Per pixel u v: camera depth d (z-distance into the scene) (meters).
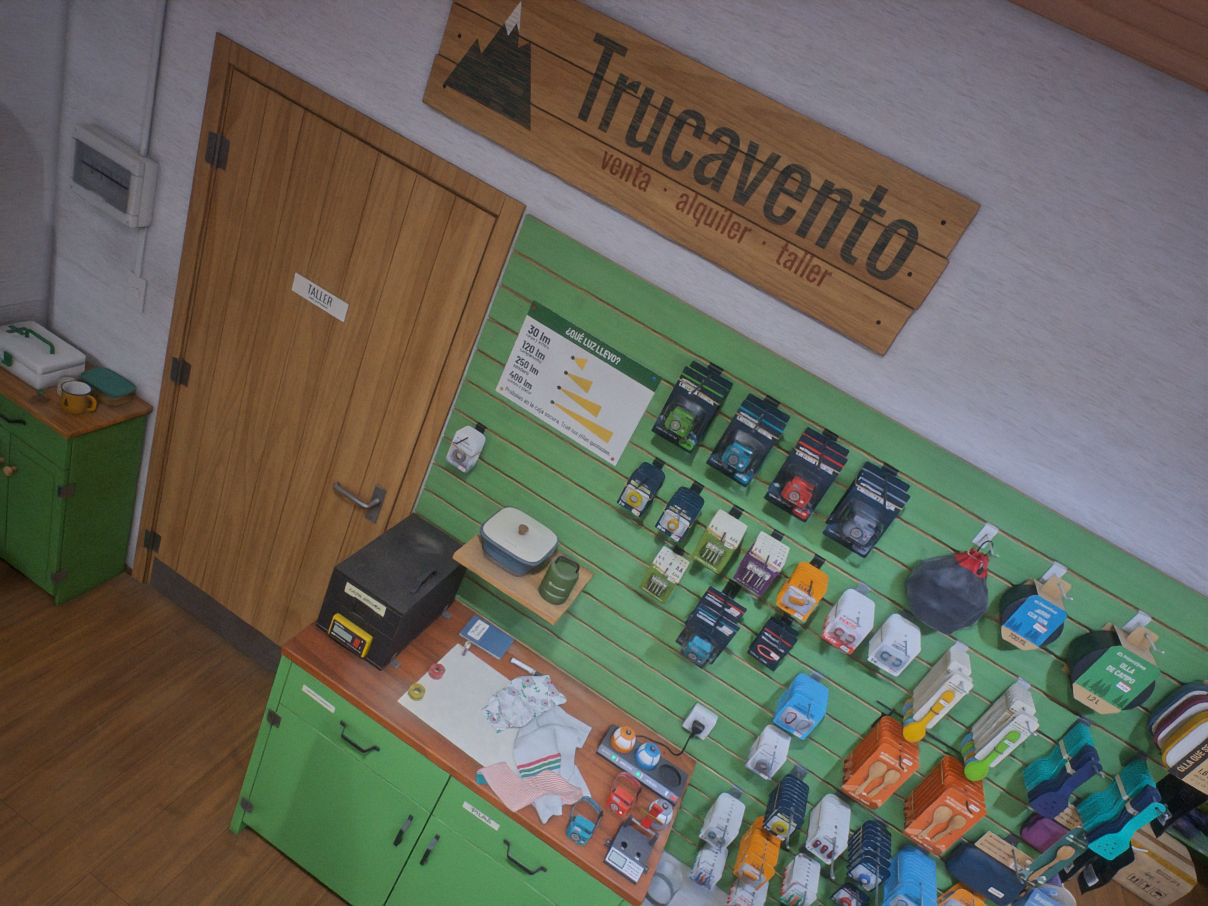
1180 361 1.564
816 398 1.842
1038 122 1.519
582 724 2.267
